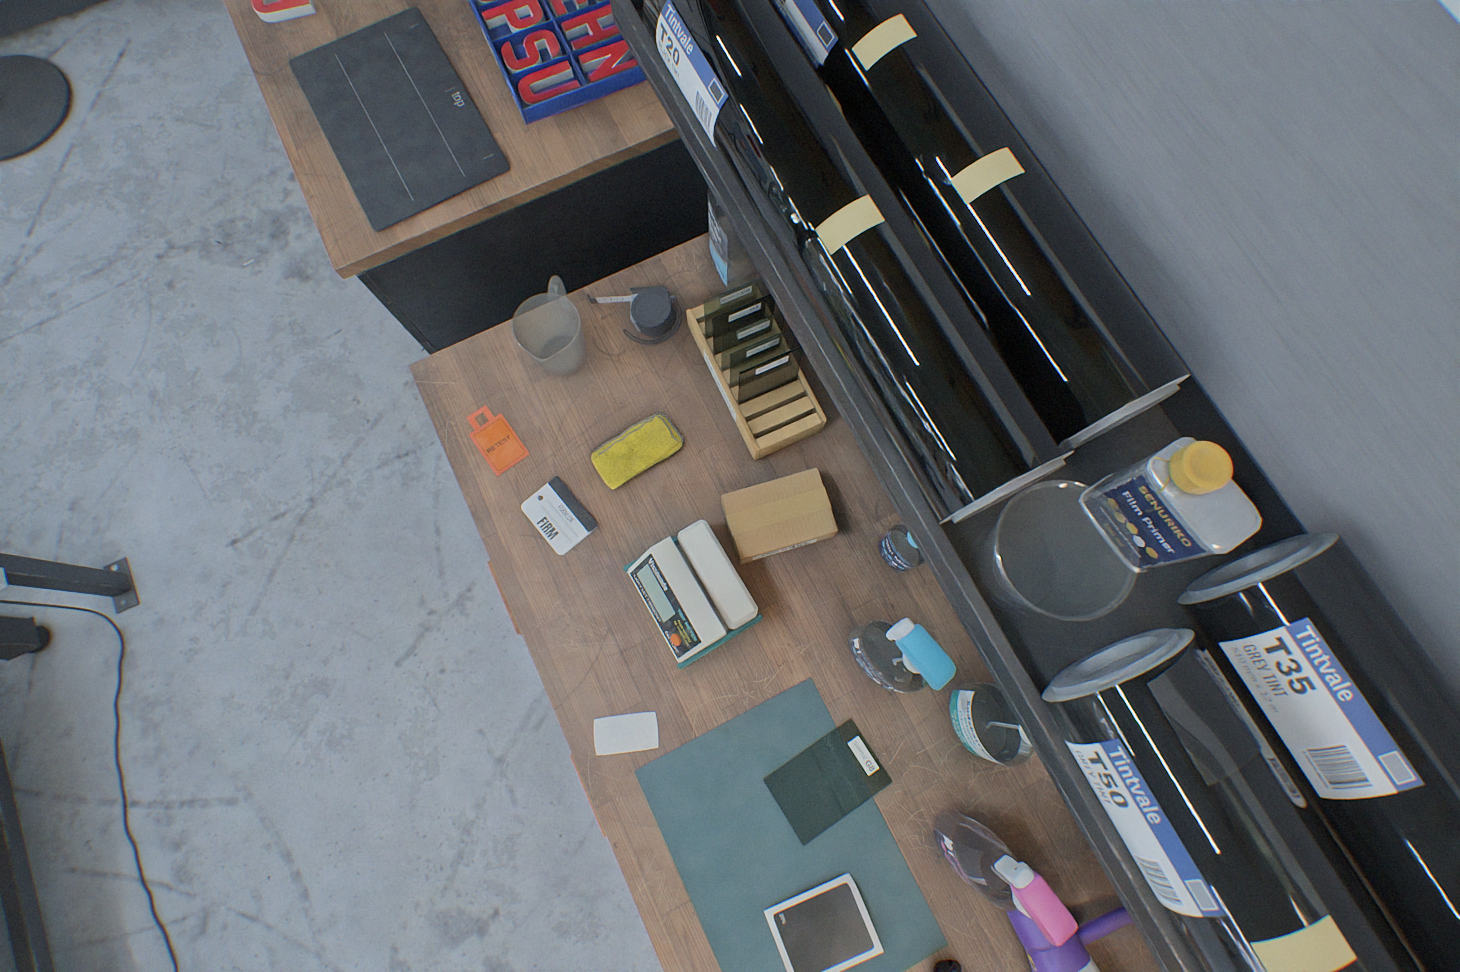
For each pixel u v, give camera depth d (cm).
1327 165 40.5
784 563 109.5
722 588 98.1
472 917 175.5
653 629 107.0
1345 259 41.9
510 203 125.4
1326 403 47.0
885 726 103.4
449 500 202.3
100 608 194.7
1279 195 43.7
